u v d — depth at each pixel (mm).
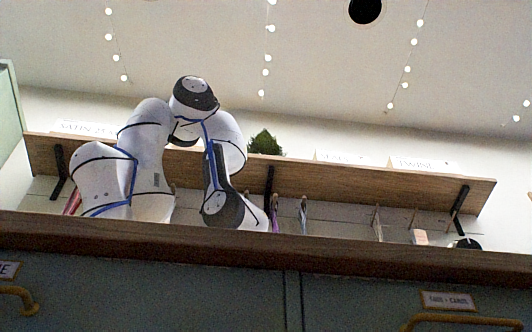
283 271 710
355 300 681
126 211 987
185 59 2196
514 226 1977
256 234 703
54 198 1691
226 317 630
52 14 2052
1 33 2100
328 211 1853
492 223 1971
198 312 629
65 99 2216
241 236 696
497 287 739
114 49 2158
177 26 2097
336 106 2371
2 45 2134
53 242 661
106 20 2073
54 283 632
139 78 2251
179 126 1313
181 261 691
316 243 707
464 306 698
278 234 710
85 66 2207
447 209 1943
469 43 2177
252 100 2339
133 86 2277
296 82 2282
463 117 2428
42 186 1737
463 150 2369
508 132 2492
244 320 630
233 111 2342
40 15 2053
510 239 1911
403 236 1806
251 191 1859
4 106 1779
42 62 2190
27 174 1803
